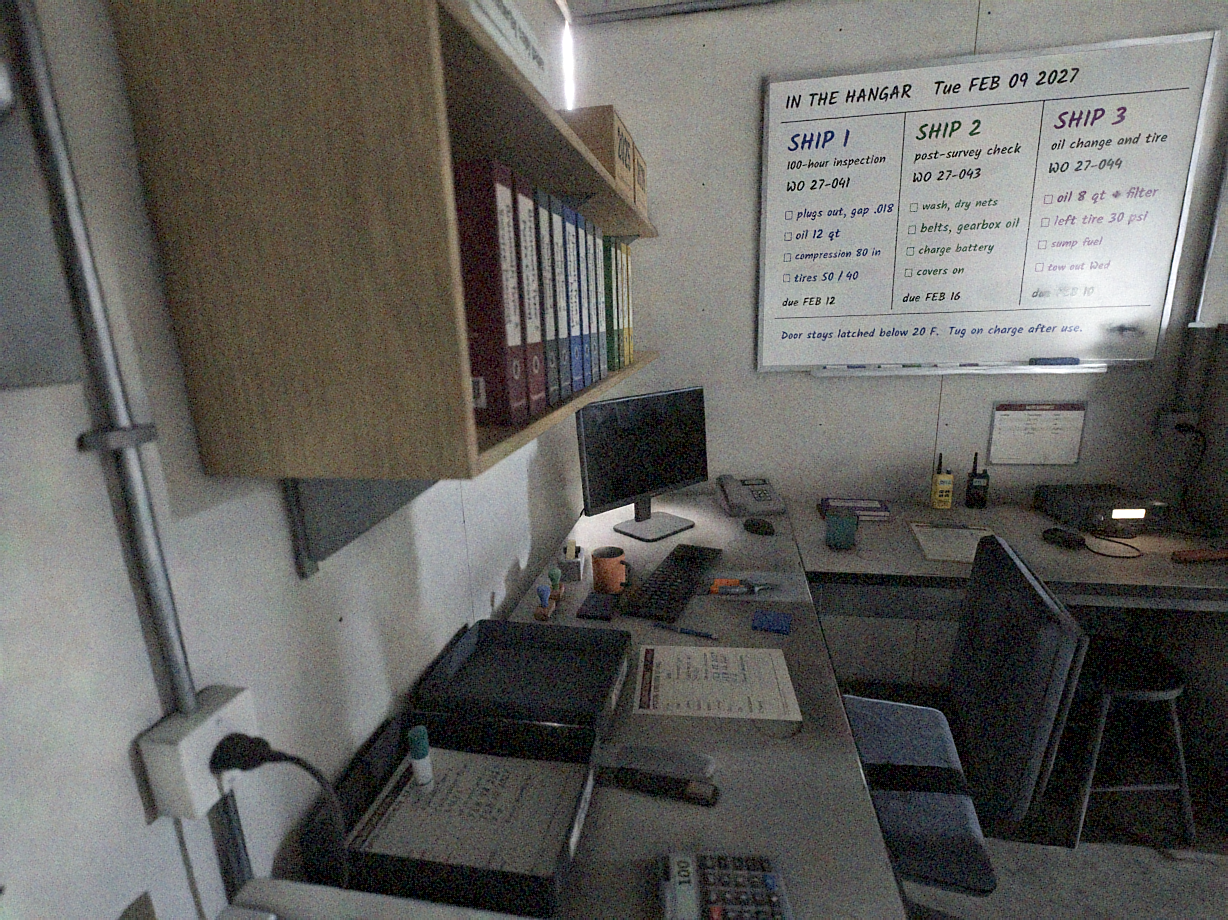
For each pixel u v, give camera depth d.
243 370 0.564
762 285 1.991
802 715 0.994
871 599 2.159
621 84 1.939
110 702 0.516
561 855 0.682
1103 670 1.574
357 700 0.865
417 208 0.497
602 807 0.821
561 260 0.898
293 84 0.490
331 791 0.563
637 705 1.031
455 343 0.520
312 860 0.712
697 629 1.274
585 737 0.896
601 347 1.193
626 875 0.721
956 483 2.057
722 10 1.839
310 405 0.560
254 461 0.586
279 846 0.715
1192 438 1.852
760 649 1.189
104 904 0.513
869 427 2.062
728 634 1.251
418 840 0.771
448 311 0.514
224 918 0.501
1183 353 1.844
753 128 1.903
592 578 1.540
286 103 0.495
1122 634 2.081
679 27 1.871
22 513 0.449
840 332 1.987
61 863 0.479
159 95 0.513
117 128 0.516
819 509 1.967
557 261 0.877
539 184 1.145
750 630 1.263
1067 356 1.886
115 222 0.515
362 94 0.482
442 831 0.783
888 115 1.813
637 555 1.677
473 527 1.259
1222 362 1.786
